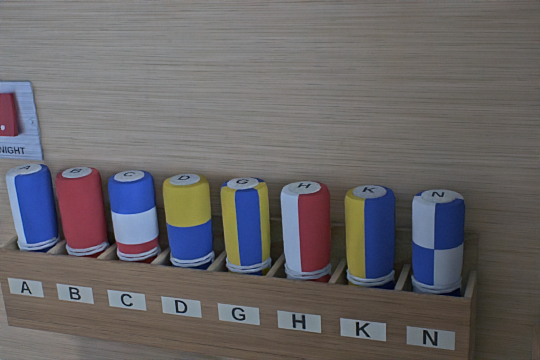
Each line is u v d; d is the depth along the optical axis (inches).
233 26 23.88
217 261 25.33
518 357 24.60
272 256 25.96
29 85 26.97
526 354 24.47
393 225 23.01
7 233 29.82
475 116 22.41
